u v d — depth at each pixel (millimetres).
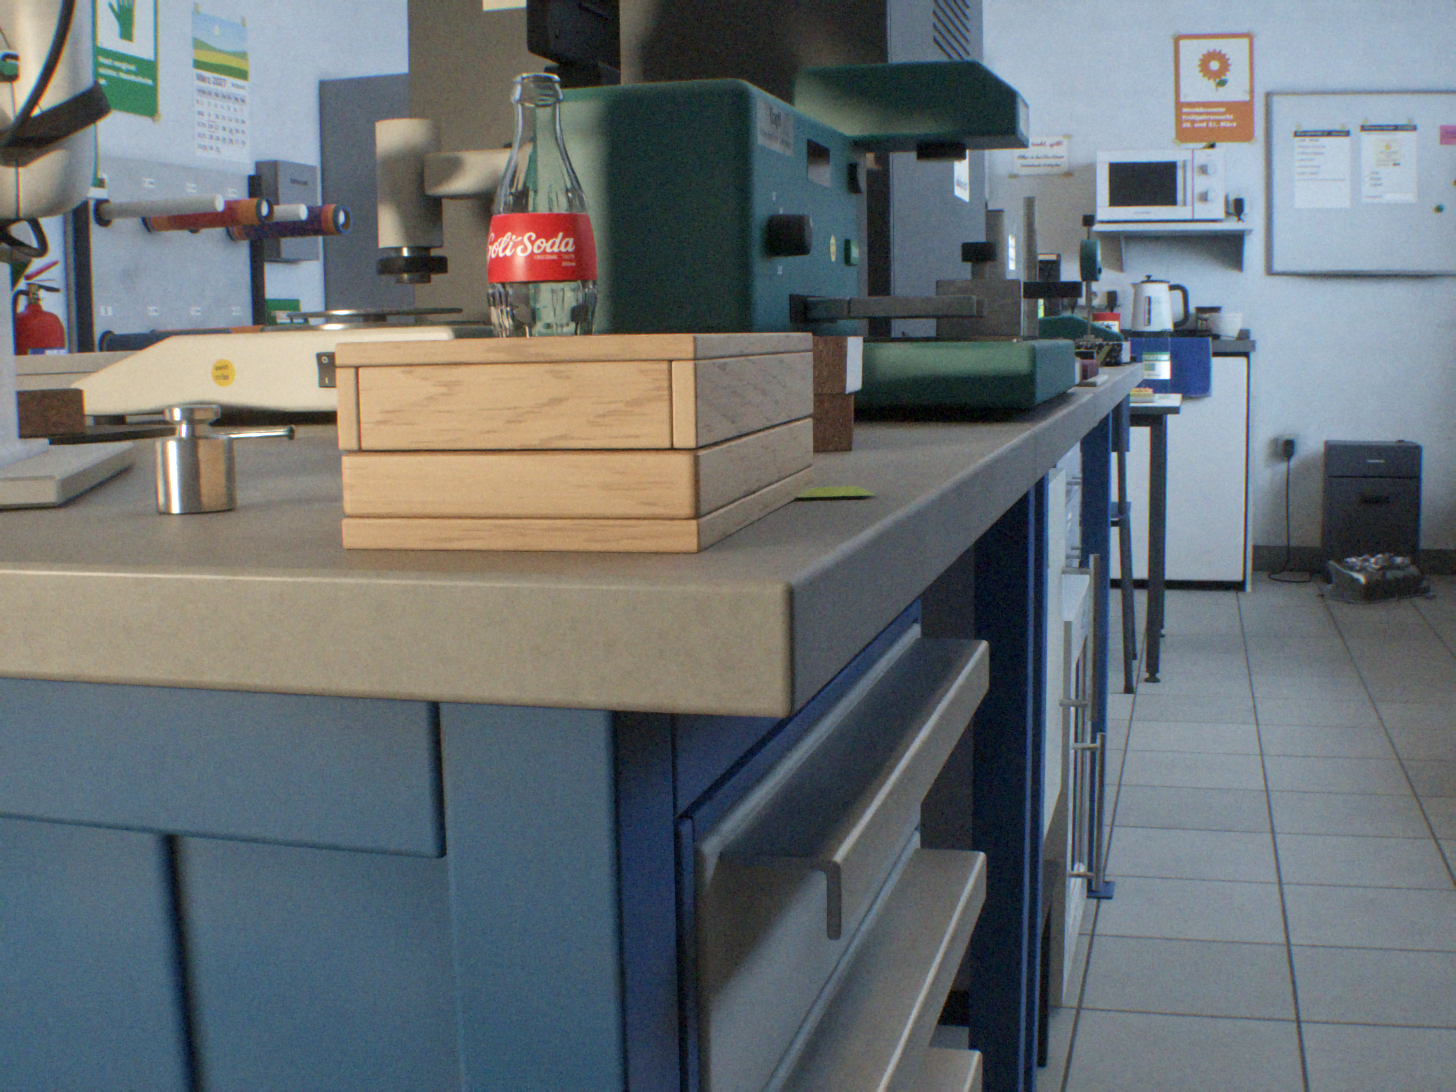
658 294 972
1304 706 4095
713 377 402
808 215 1089
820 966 599
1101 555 2678
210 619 386
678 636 355
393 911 464
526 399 395
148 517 500
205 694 415
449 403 399
